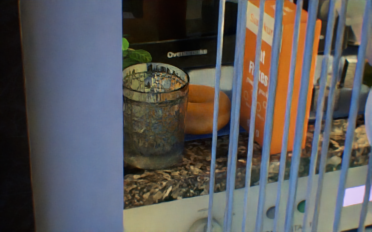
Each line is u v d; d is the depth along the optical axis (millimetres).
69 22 571
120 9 582
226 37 1078
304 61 374
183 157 869
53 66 582
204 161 862
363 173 991
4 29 523
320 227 1004
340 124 966
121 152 641
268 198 945
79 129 615
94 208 655
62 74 588
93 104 610
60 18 567
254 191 931
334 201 993
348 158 333
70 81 593
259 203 451
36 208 632
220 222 932
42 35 567
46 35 568
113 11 581
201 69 1117
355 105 321
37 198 629
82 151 625
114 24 586
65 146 617
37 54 572
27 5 552
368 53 973
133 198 812
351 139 329
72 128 612
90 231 665
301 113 368
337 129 952
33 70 577
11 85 543
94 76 599
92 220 660
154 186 816
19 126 560
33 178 619
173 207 892
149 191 816
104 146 631
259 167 862
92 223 662
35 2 554
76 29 576
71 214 649
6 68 536
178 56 1061
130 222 877
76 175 633
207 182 842
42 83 584
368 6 301
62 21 568
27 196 589
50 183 627
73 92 598
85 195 646
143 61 944
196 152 881
